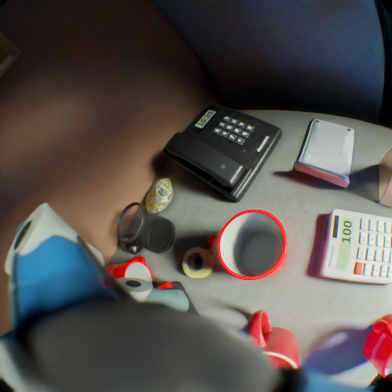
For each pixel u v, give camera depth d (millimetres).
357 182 185
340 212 176
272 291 199
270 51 325
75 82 254
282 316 170
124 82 341
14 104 162
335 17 109
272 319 175
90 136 324
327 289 152
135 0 238
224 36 346
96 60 267
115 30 259
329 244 168
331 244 166
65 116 266
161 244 319
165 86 431
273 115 354
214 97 595
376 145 173
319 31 179
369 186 167
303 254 199
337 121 246
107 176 382
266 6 195
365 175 178
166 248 332
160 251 335
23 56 125
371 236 130
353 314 105
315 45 224
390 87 537
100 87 303
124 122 378
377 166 164
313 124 273
